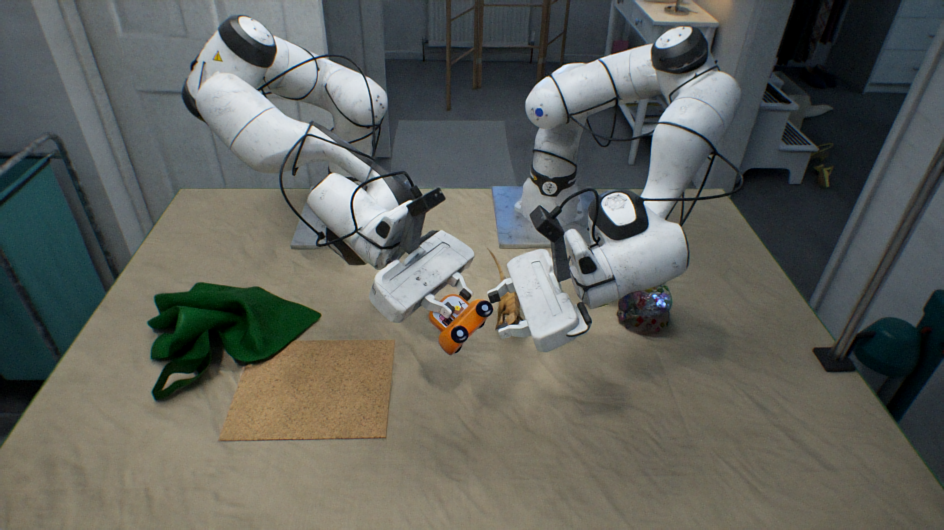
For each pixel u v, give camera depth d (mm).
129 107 1810
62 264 1696
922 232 1674
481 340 1242
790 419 1098
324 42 1669
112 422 1052
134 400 1092
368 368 1167
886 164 1804
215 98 994
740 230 1604
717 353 1230
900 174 1758
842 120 4023
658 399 1128
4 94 1614
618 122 3888
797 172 3232
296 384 1130
